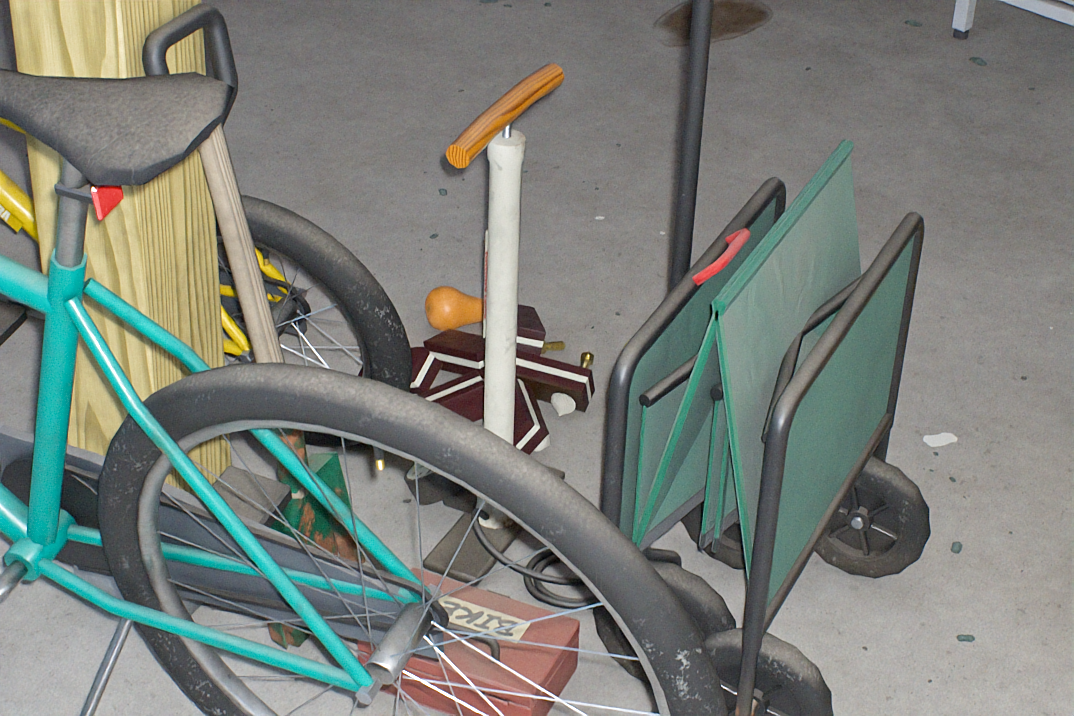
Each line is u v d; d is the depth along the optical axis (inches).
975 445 107.82
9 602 94.12
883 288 85.87
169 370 86.13
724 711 67.54
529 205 128.72
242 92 141.22
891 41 152.77
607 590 64.26
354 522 68.86
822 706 83.25
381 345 96.66
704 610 86.55
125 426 71.12
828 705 83.59
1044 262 124.88
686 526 97.67
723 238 85.47
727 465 82.35
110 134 59.77
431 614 74.05
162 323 84.55
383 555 73.76
